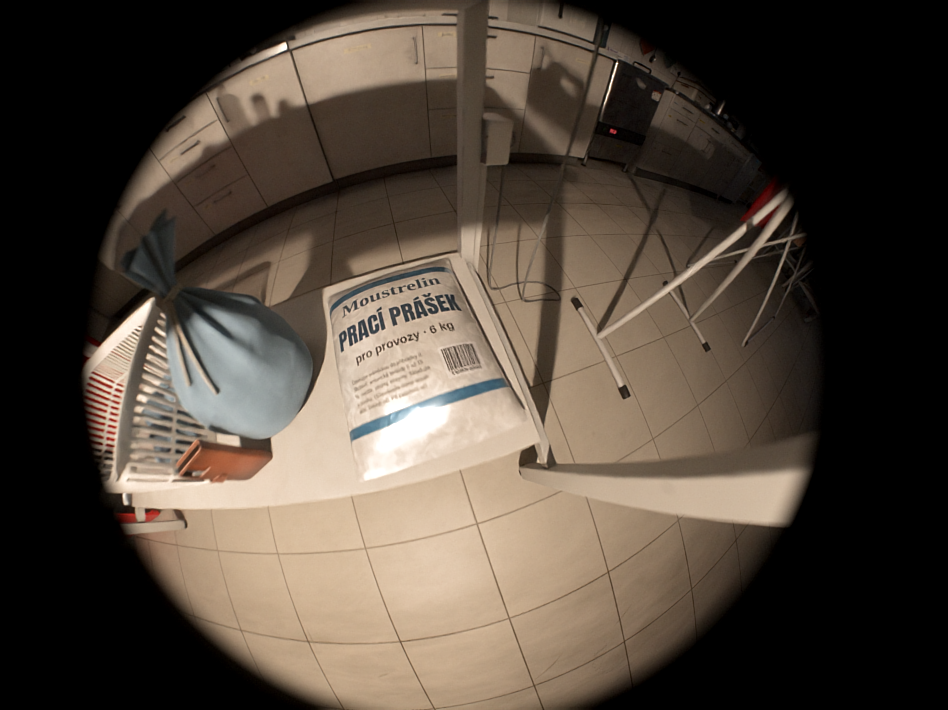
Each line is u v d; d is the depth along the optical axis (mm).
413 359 335
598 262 861
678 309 772
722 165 1137
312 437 376
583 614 366
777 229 1599
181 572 320
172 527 347
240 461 282
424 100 783
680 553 399
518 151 1172
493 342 453
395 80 650
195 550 377
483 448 373
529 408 417
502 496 524
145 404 198
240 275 878
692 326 724
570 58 587
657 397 616
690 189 1549
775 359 667
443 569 447
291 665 259
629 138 1096
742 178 1216
